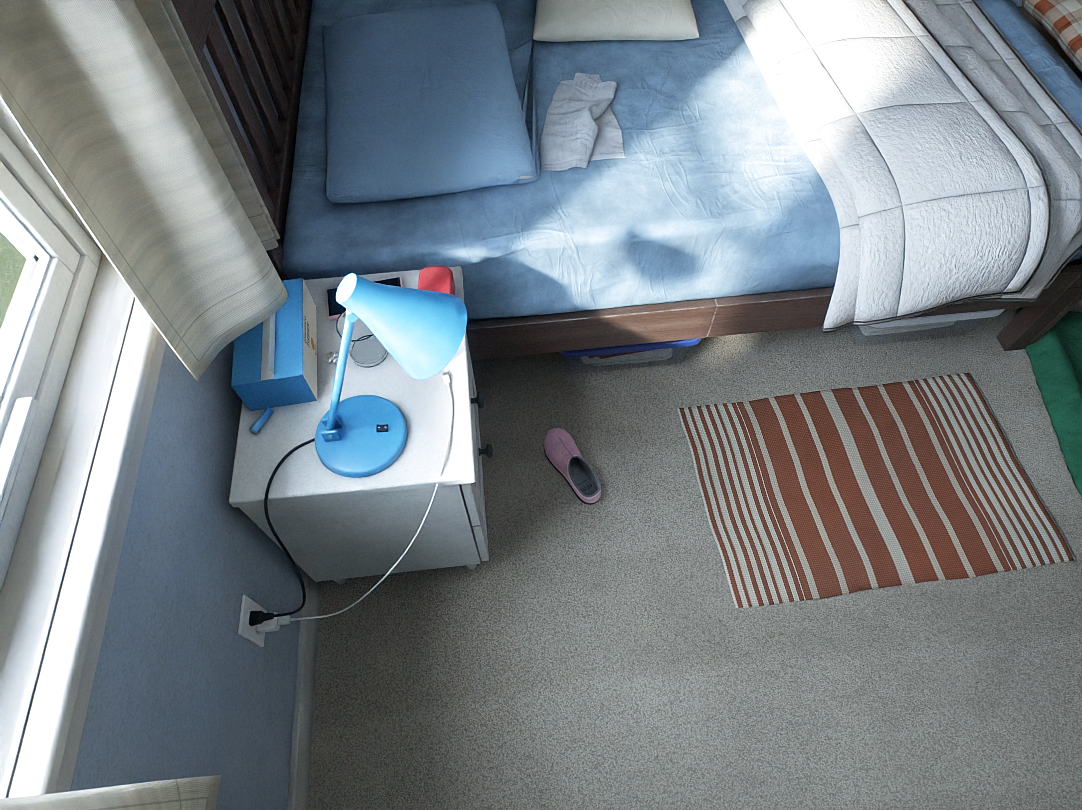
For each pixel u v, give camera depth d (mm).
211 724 1063
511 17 1868
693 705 1505
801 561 1664
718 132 1610
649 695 1517
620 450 1833
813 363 1972
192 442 1093
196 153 789
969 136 1444
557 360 1987
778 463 1801
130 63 684
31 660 708
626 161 1562
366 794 1424
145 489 941
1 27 619
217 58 1215
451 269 1378
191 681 1014
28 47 641
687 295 1621
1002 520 1713
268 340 1210
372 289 857
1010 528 1702
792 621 1597
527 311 1601
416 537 1375
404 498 1205
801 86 1586
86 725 770
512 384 1946
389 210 1488
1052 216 1395
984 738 1466
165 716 934
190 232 854
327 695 1524
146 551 928
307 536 1307
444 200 1501
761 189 1510
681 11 1737
